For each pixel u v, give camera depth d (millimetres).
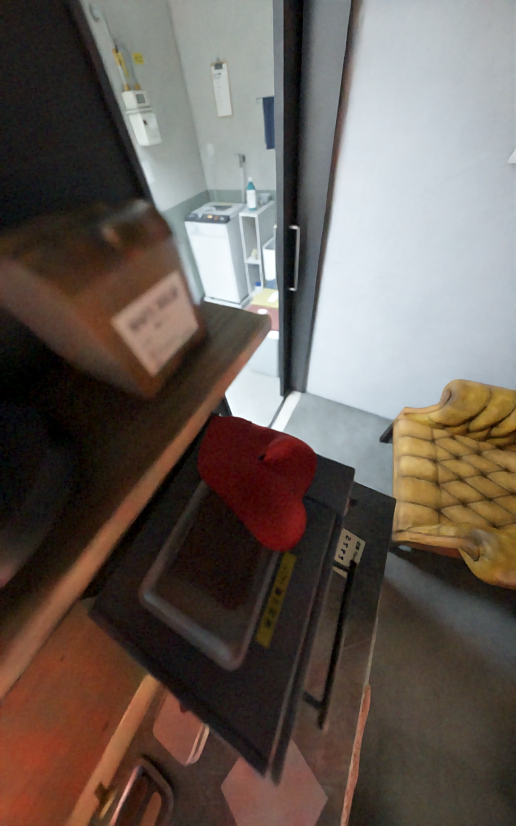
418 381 1301
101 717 290
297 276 1120
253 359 1928
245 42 1535
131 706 297
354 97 658
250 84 1669
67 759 274
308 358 1570
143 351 184
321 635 416
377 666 975
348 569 300
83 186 229
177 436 192
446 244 807
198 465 376
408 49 566
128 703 295
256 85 1659
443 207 742
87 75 206
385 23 554
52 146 202
